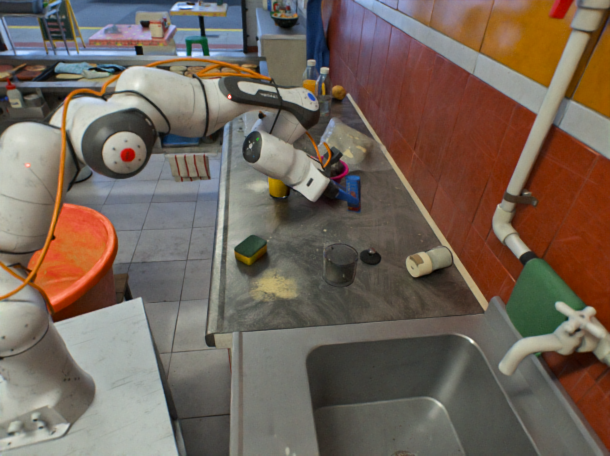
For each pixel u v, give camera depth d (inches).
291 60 133.04
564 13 22.38
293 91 33.01
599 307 24.51
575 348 22.50
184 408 63.90
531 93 29.55
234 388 28.95
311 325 34.10
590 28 22.59
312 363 33.31
